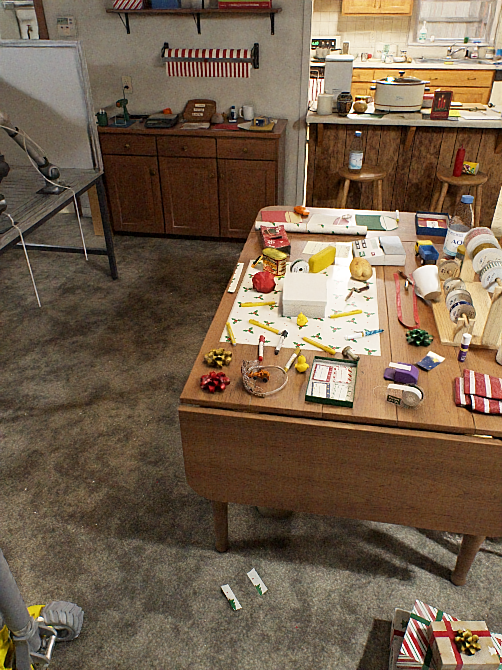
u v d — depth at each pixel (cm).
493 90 602.1
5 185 302.5
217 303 336.9
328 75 382.8
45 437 238.4
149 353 291.8
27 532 197.1
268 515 200.5
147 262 386.8
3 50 298.2
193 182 383.9
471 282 195.4
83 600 175.3
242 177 375.9
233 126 368.6
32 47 294.6
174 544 192.5
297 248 225.0
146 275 369.5
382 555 188.1
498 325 157.7
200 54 366.7
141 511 204.6
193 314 325.9
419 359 158.5
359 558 187.2
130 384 269.4
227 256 394.3
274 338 168.3
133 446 233.3
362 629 166.7
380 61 624.3
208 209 394.1
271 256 199.6
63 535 196.0
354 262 198.9
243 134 357.9
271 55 371.5
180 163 377.6
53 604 161.6
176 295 345.8
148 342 300.8
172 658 160.0
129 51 385.3
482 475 139.0
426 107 396.0
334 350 160.6
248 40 368.7
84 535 195.9
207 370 154.7
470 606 172.5
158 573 183.1
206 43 374.1
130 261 388.4
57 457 228.3
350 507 154.3
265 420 141.0
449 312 166.7
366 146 395.6
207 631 166.6
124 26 376.8
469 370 153.3
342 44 656.2
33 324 317.7
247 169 372.4
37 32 707.6
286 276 189.0
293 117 391.6
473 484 141.3
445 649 139.2
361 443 139.8
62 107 310.1
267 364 156.9
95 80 400.5
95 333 309.0
